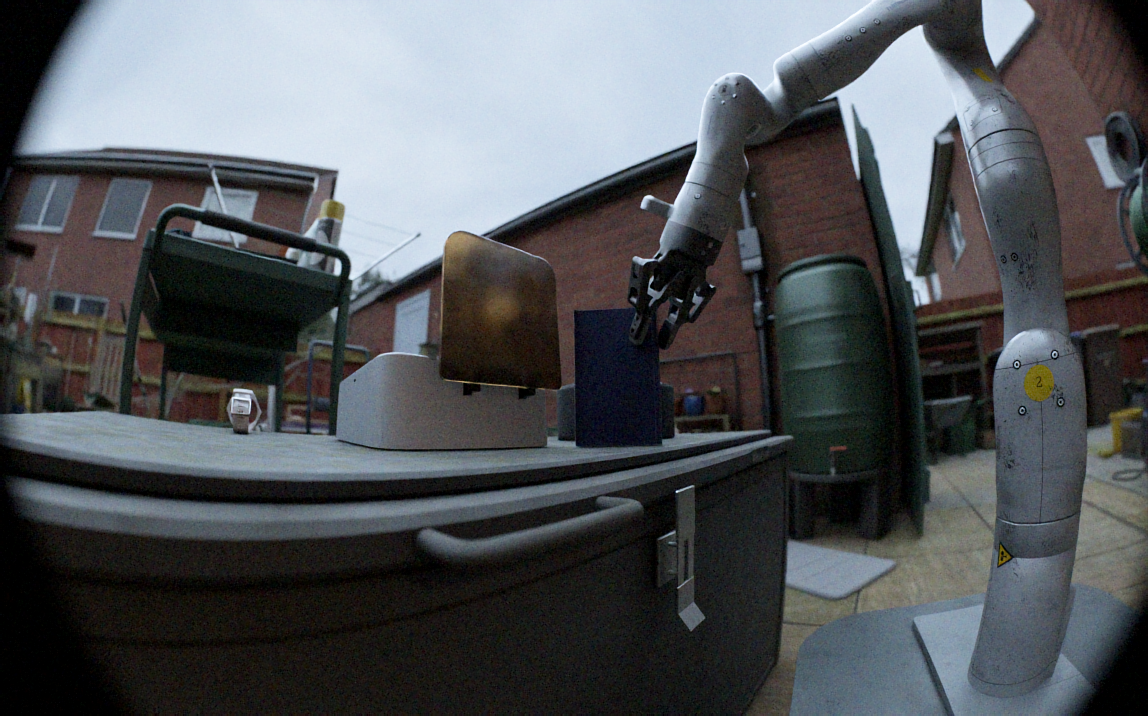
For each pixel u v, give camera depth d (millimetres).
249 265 672
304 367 5062
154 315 697
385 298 5791
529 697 219
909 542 1290
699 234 471
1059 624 136
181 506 107
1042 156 204
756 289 2388
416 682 163
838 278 1666
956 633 276
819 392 1634
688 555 364
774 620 702
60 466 63
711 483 480
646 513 355
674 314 550
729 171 452
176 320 771
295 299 863
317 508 163
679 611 337
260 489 149
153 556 76
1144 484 616
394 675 155
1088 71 613
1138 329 2029
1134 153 495
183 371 997
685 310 539
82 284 3338
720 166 452
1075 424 168
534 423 517
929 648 273
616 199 3296
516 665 218
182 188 4811
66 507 51
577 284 3417
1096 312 2572
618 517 236
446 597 190
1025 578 173
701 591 437
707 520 467
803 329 1730
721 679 470
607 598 301
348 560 145
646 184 3136
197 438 239
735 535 539
